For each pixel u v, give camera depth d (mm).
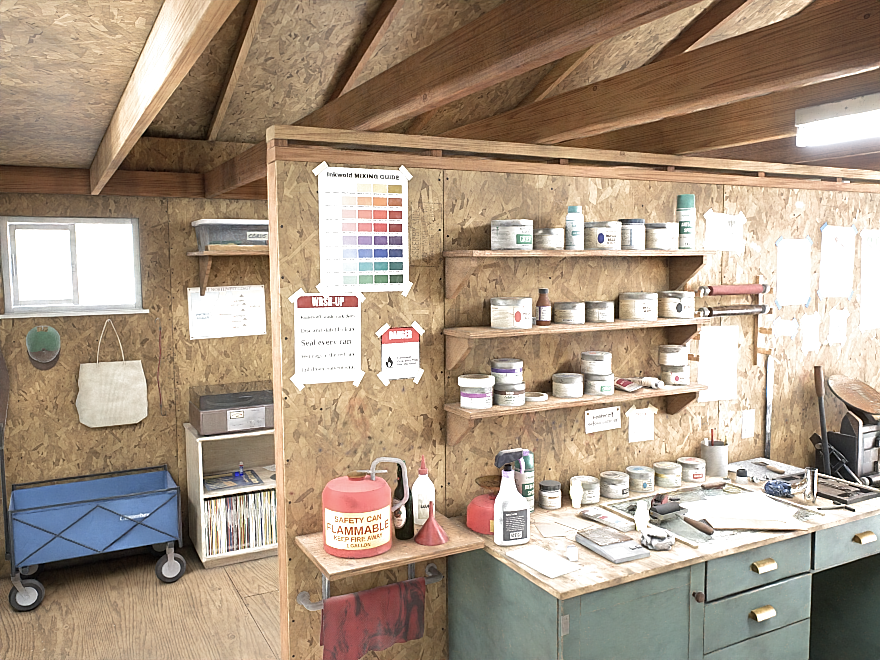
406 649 2358
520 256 2308
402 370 2280
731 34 4417
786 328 3087
